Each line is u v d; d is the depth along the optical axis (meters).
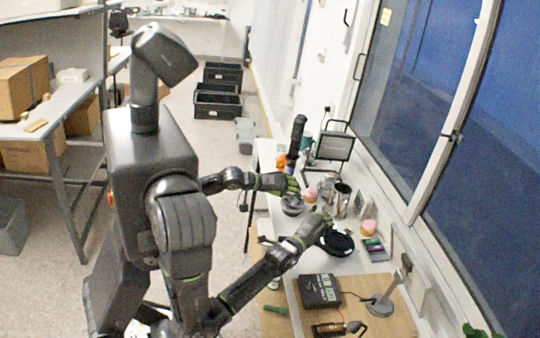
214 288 1.796
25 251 1.639
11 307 1.271
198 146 3.187
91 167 1.887
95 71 1.793
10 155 1.605
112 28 4.714
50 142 1.222
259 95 4.534
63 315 1.372
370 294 0.876
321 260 0.993
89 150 2.050
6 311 1.235
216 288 1.799
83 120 2.133
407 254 0.710
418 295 0.702
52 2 1.199
